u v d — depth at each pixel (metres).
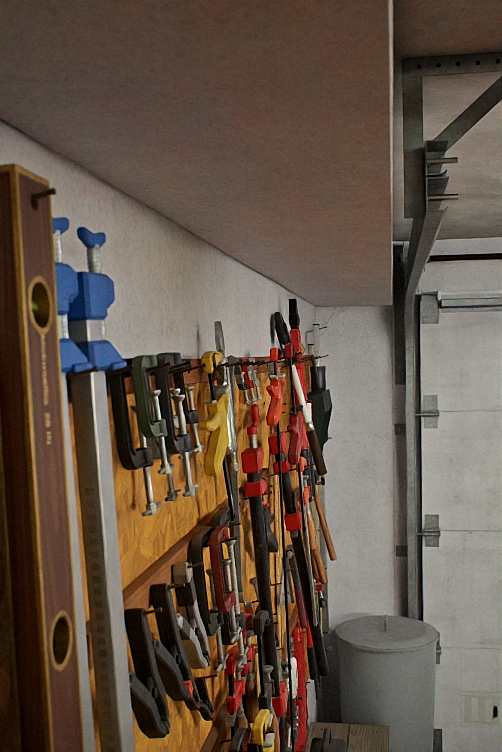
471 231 3.453
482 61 1.380
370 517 3.784
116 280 1.040
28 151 0.790
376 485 3.775
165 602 1.054
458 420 3.646
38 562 0.605
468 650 3.675
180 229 1.360
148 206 1.171
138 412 0.904
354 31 0.545
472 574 3.658
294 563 2.539
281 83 0.648
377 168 0.955
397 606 3.778
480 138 1.940
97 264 0.824
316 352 3.266
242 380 1.647
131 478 1.053
